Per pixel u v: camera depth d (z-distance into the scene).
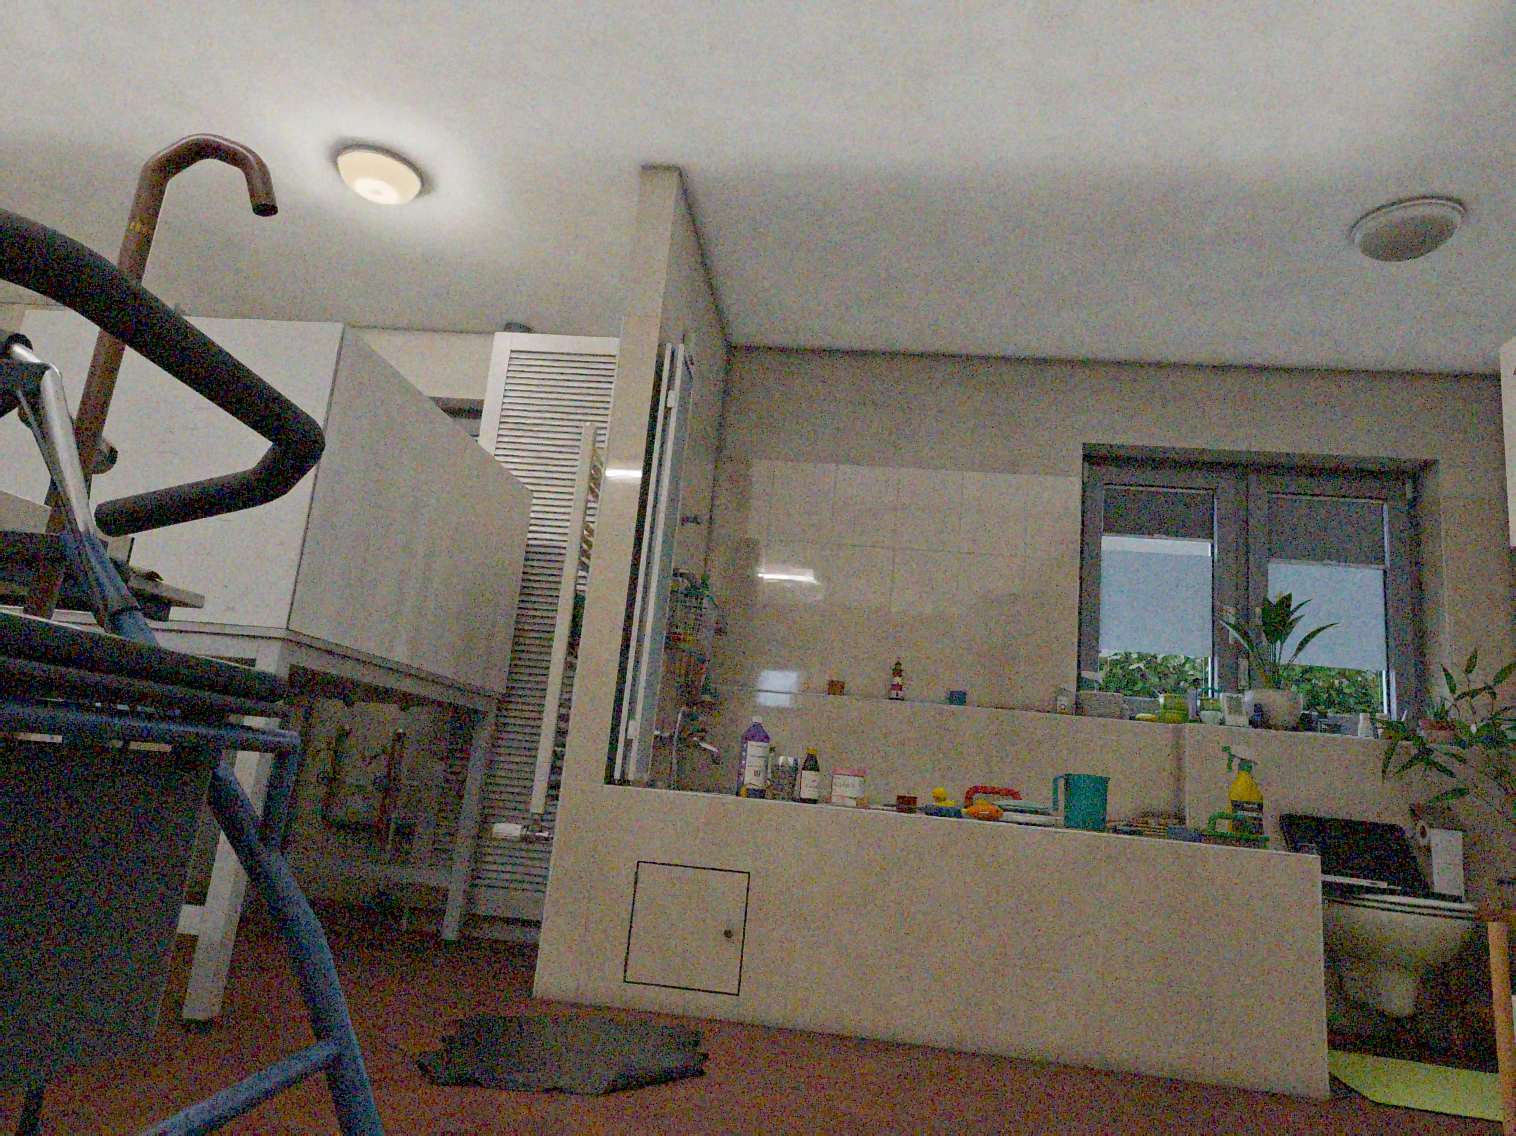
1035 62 2.531
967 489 4.027
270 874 0.803
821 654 3.939
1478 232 3.060
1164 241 3.234
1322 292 3.450
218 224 3.700
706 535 4.044
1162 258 3.329
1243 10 2.326
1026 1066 2.378
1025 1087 2.190
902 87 2.657
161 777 0.698
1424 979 3.322
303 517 2.245
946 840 2.577
